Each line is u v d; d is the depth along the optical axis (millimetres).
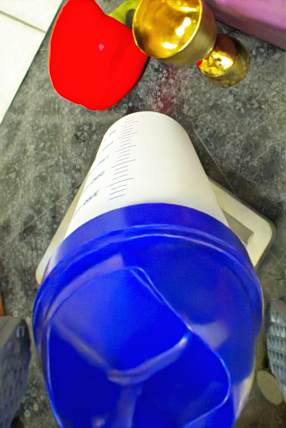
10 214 438
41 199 420
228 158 329
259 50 332
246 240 307
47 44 455
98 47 329
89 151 400
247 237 307
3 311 415
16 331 123
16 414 389
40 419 374
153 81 377
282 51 322
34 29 445
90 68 331
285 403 279
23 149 445
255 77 329
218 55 311
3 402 111
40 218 416
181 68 365
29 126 446
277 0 237
